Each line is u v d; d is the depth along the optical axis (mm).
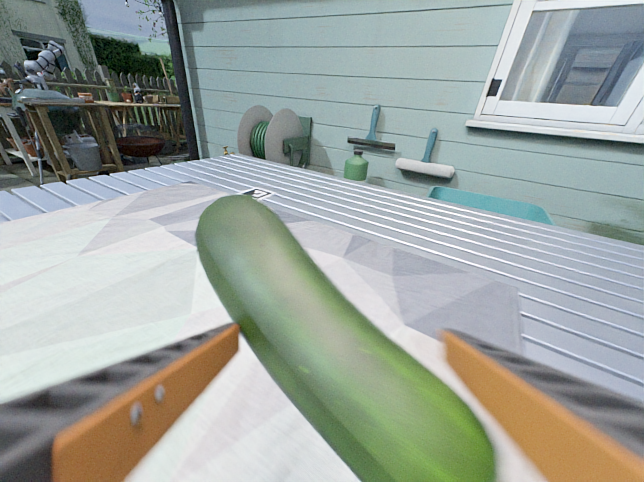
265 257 104
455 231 546
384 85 1202
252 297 98
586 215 1040
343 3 1153
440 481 62
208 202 583
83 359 241
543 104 971
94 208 514
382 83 1203
